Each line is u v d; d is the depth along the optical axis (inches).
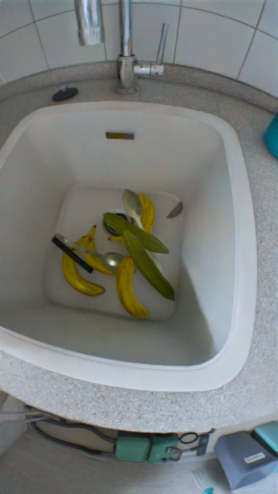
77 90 10.85
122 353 7.13
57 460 20.69
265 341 6.51
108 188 18.69
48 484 10.70
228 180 8.69
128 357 6.78
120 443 24.23
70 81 11.66
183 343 9.00
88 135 12.21
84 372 6.00
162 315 15.49
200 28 5.78
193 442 29.65
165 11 4.78
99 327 10.75
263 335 6.59
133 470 22.34
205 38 6.60
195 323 10.27
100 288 15.35
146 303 15.76
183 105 10.40
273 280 7.26
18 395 5.63
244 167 8.63
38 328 7.91
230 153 8.87
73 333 8.59
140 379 5.97
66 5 3.59
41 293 15.06
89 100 10.54
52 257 16.72
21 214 11.80
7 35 4.57
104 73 11.05
